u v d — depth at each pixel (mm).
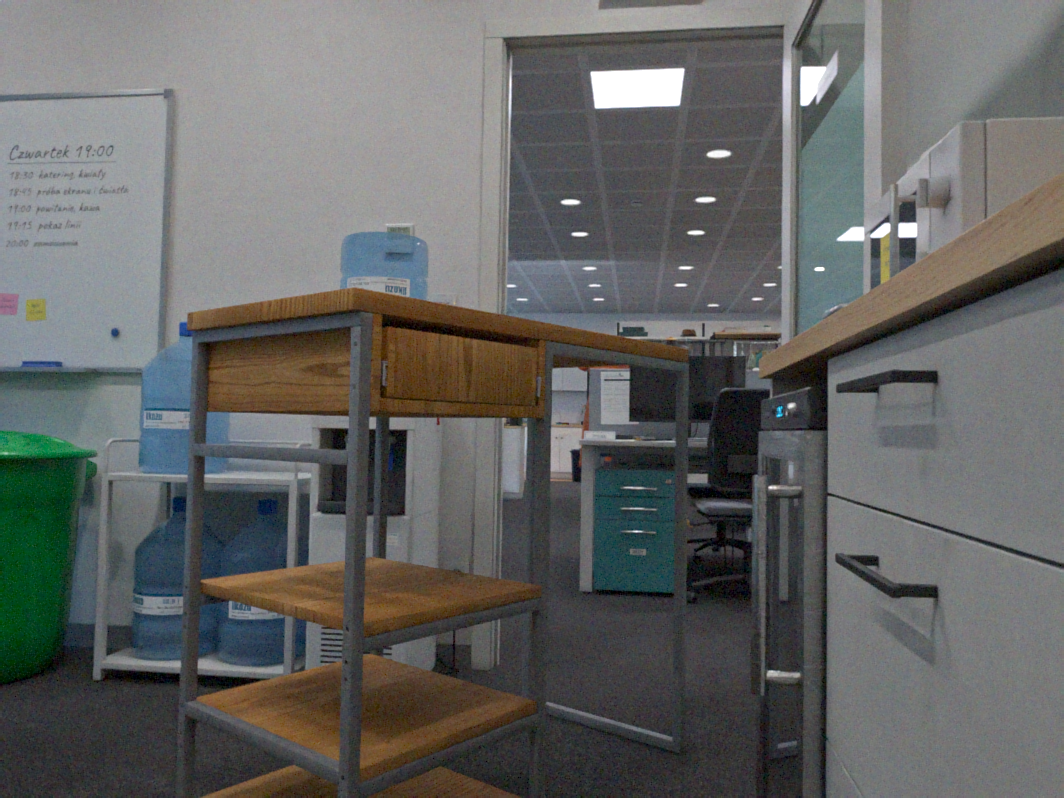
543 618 1584
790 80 2501
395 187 2775
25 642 2413
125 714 2184
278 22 2858
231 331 1479
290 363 1401
